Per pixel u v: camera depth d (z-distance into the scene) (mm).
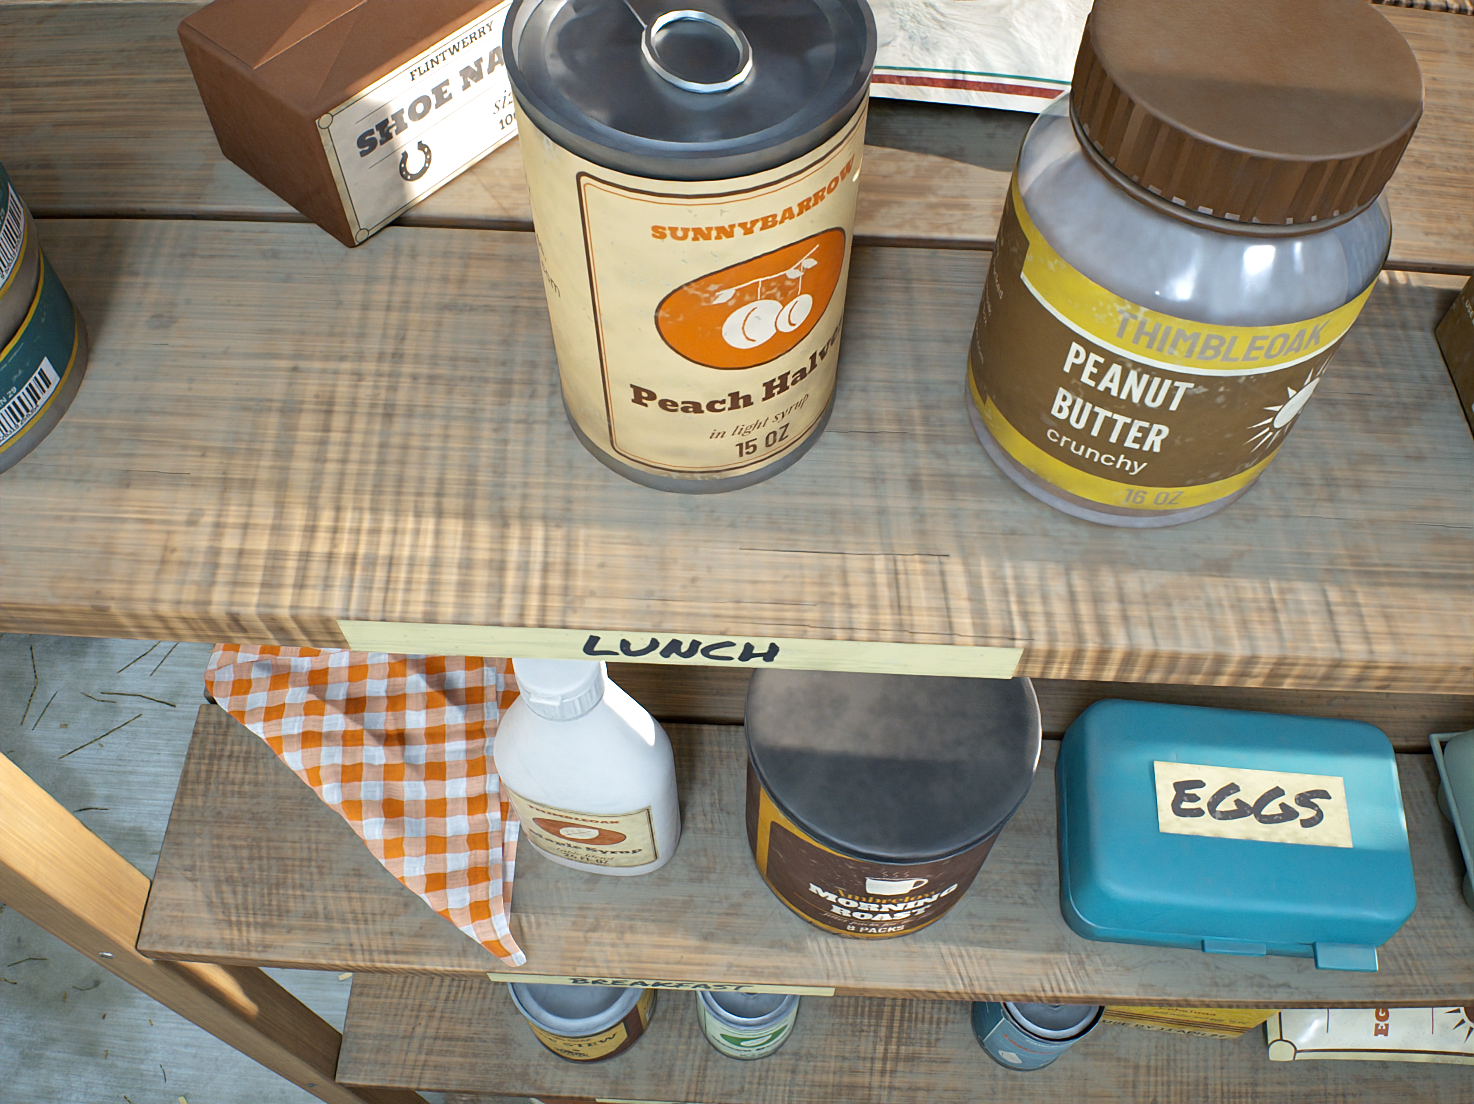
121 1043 1471
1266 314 289
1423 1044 925
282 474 335
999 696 554
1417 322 372
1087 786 604
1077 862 603
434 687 694
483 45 369
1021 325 296
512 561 322
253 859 645
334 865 644
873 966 624
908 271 378
